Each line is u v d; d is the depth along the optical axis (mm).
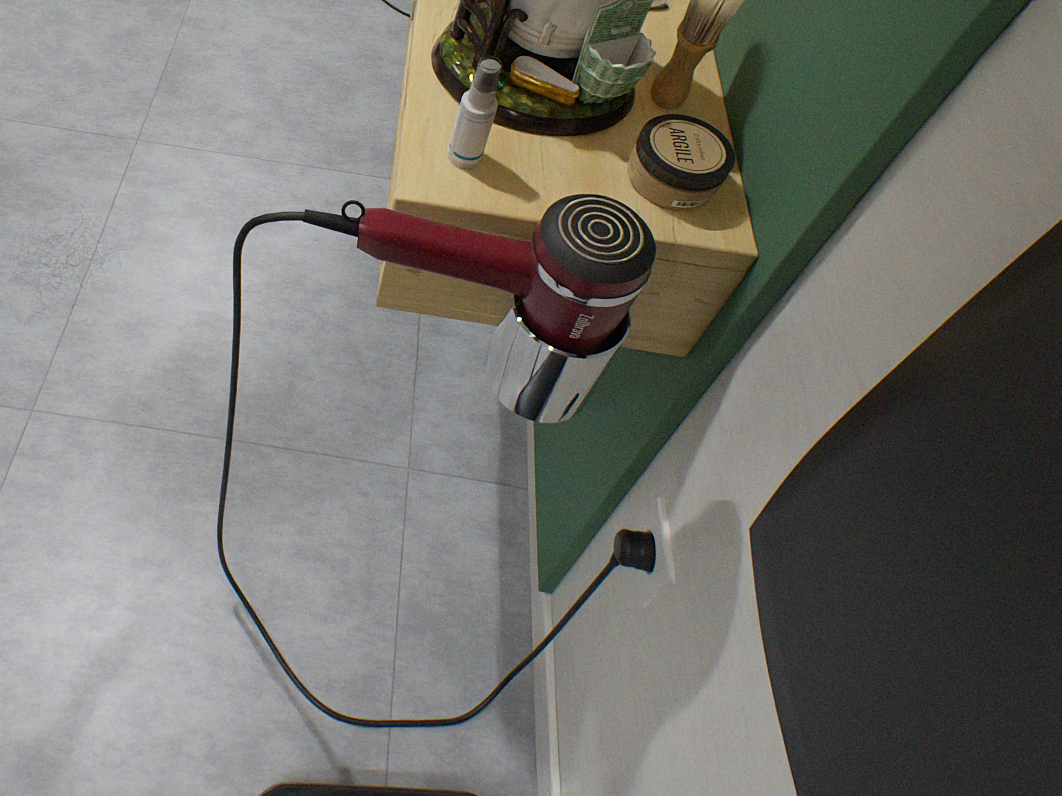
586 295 666
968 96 587
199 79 2031
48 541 1367
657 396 957
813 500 492
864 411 460
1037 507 351
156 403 1520
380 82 2079
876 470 443
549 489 1321
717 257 783
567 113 834
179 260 1709
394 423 1535
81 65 2025
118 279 1670
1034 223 518
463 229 709
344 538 1406
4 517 1385
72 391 1521
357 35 2179
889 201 647
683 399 904
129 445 1470
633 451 1004
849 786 443
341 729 1249
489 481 1486
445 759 1240
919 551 408
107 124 1917
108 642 1290
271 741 1234
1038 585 348
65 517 1391
